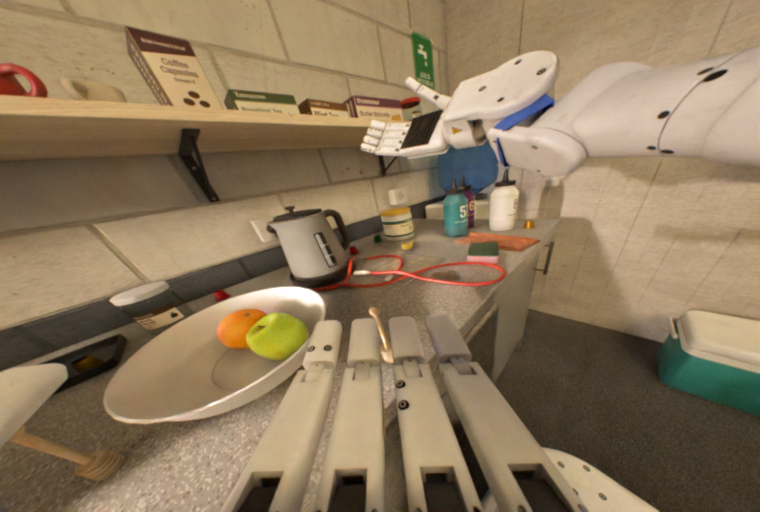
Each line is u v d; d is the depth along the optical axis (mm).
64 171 394
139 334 443
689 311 847
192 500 173
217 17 476
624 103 170
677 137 151
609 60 722
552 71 208
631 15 655
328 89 675
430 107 1010
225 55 499
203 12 460
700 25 597
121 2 391
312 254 490
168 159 481
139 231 477
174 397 252
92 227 433
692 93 139
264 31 536
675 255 858
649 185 809
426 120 352
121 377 242
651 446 699
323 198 757
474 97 256
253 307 401
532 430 791
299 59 602
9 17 329
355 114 606
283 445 57
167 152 456
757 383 681
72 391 315
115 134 323
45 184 384
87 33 376
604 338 1112
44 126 264
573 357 1040
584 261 1074
